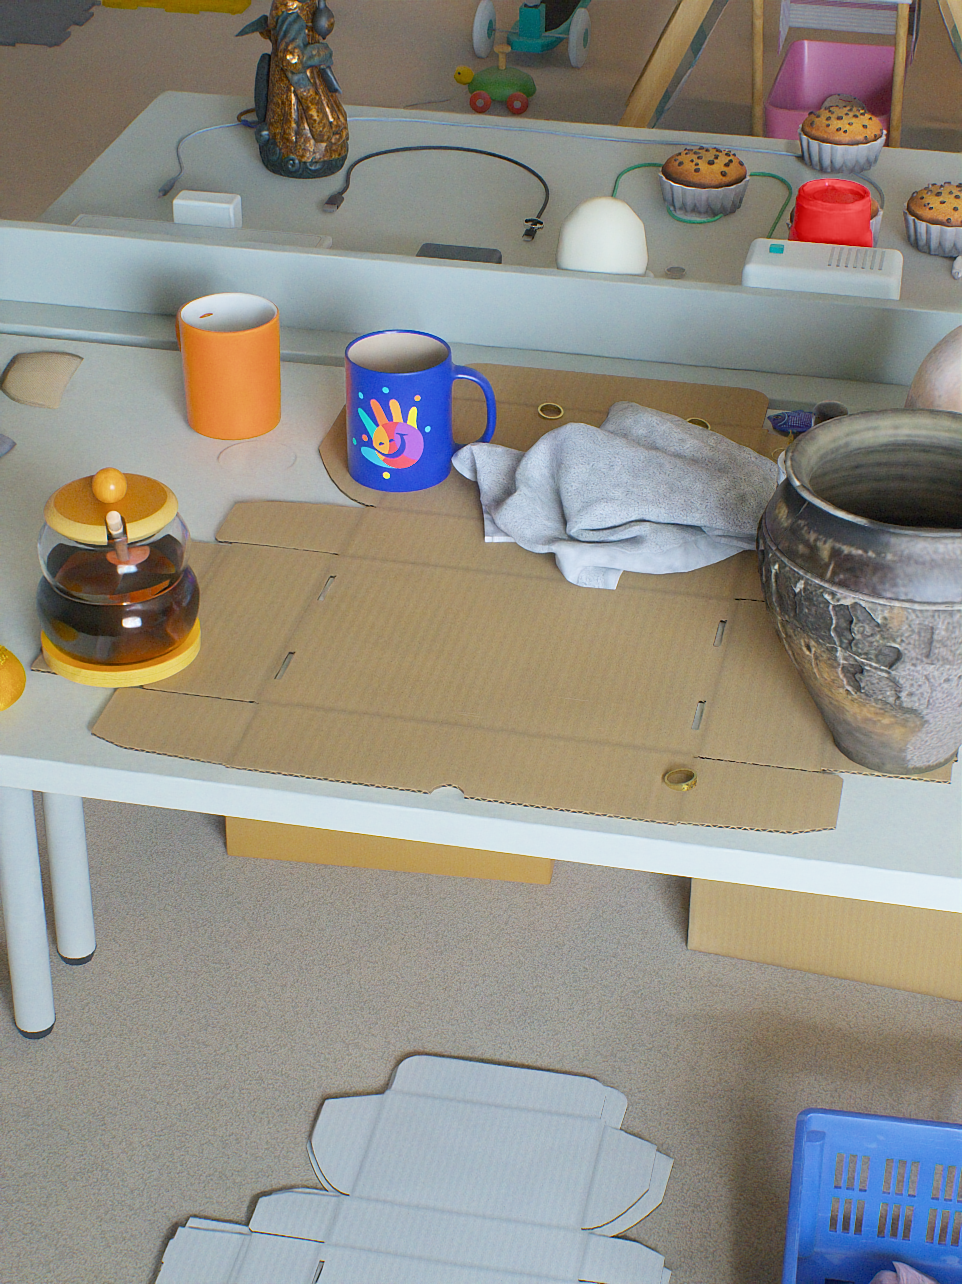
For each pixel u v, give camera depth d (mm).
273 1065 2484
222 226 2366
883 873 1524
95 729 1645
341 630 1754
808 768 1611
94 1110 2427
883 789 1596
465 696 1682
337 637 1746
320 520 1891
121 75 5036
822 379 2114
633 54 5166
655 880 2748
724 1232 2291
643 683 1697
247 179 2503
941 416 1600
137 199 2456
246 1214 2307
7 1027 2531
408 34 5270
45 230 2202
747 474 1840
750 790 1589
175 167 2531
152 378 2109
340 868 2763
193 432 2023
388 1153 2365
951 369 1691
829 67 4417
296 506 1910
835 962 2593
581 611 1778
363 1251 2256
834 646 1514
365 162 2546
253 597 1792
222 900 2713
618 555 1795
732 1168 2363
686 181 2404
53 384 2086
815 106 4451
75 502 1671
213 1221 2291
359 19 5356
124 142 2592
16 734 1645
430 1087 2444
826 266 2099
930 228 2318
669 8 5433
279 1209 2301
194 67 5081
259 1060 2490
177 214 2370
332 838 2749
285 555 1845
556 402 2066
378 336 1943
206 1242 2264
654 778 1600
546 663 1718
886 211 2439
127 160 2547
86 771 1615
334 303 2177
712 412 2052
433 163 2544
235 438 2005
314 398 2077
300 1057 2494
